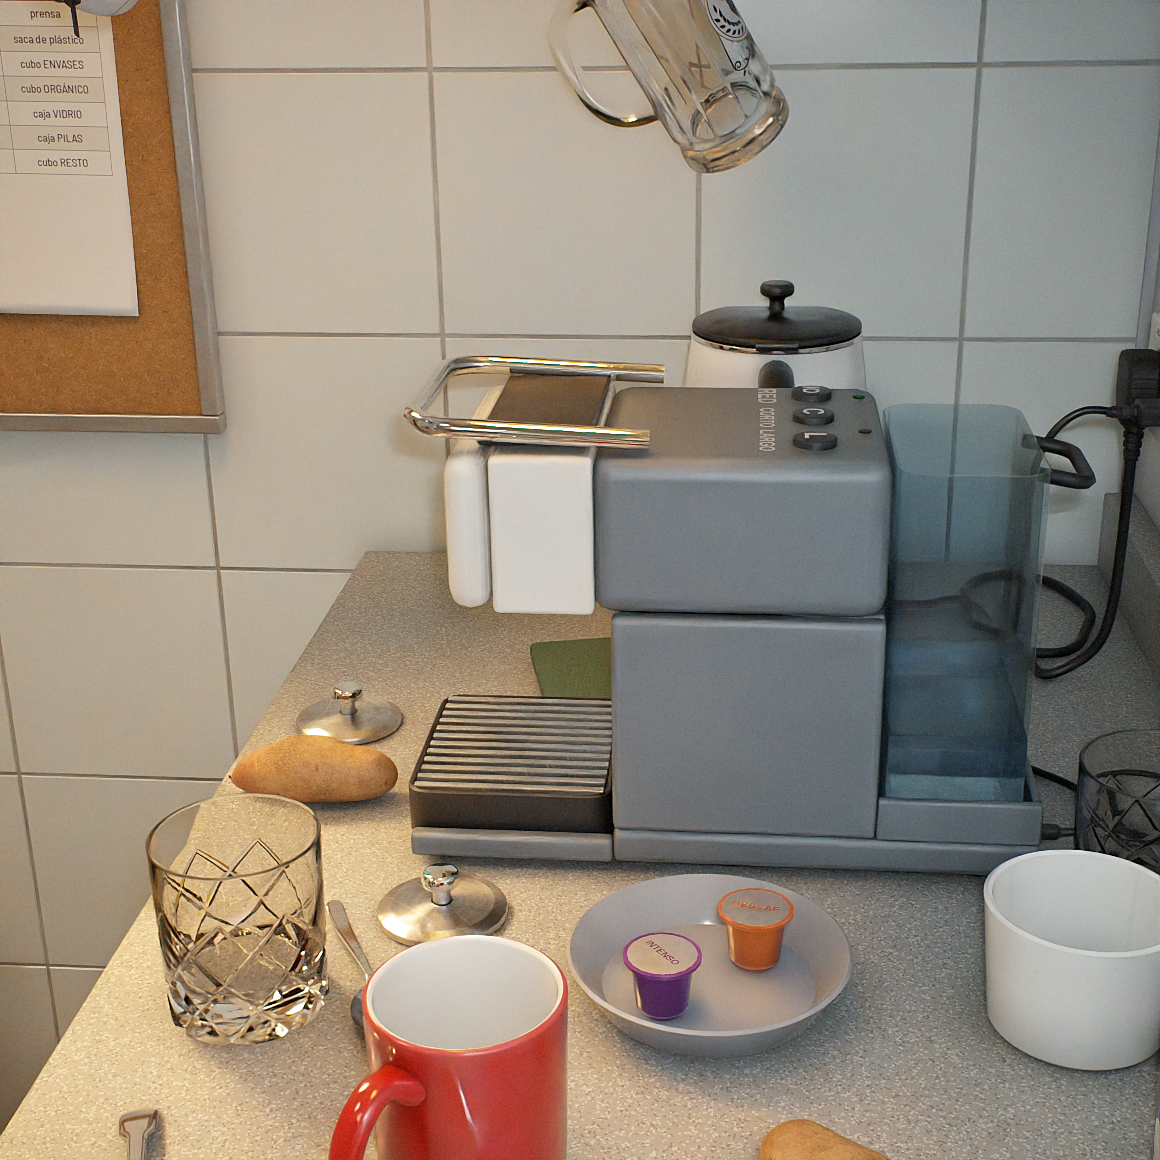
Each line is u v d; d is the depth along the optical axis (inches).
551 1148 26.52
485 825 37.20
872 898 35.70
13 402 54.89
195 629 57.75
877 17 48.61
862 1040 31.27
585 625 49.53
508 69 50.17
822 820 35.81
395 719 43.46
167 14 49.80
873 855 35.99
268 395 54.49
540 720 40.33
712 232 51.24
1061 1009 29.82
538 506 33.91
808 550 33.68
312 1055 31.12
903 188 50.23
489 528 34.54
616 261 51.84
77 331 53.81
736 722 35.19
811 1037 31.37
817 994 32.13
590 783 37.24
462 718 40.26
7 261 53.11
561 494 33.77
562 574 34.39
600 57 49.74
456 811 37.15
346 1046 31.34
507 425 33.64
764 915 32.64
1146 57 48.31
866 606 34.04
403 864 37.27
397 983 27.37
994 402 52.26
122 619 57.89
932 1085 30.06
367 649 48.17
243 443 55.16
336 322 53.40
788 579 33.94
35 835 61.36
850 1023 31.74
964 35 48.56
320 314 53.35
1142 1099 29.65
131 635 58.08
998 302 51.16
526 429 33.58
